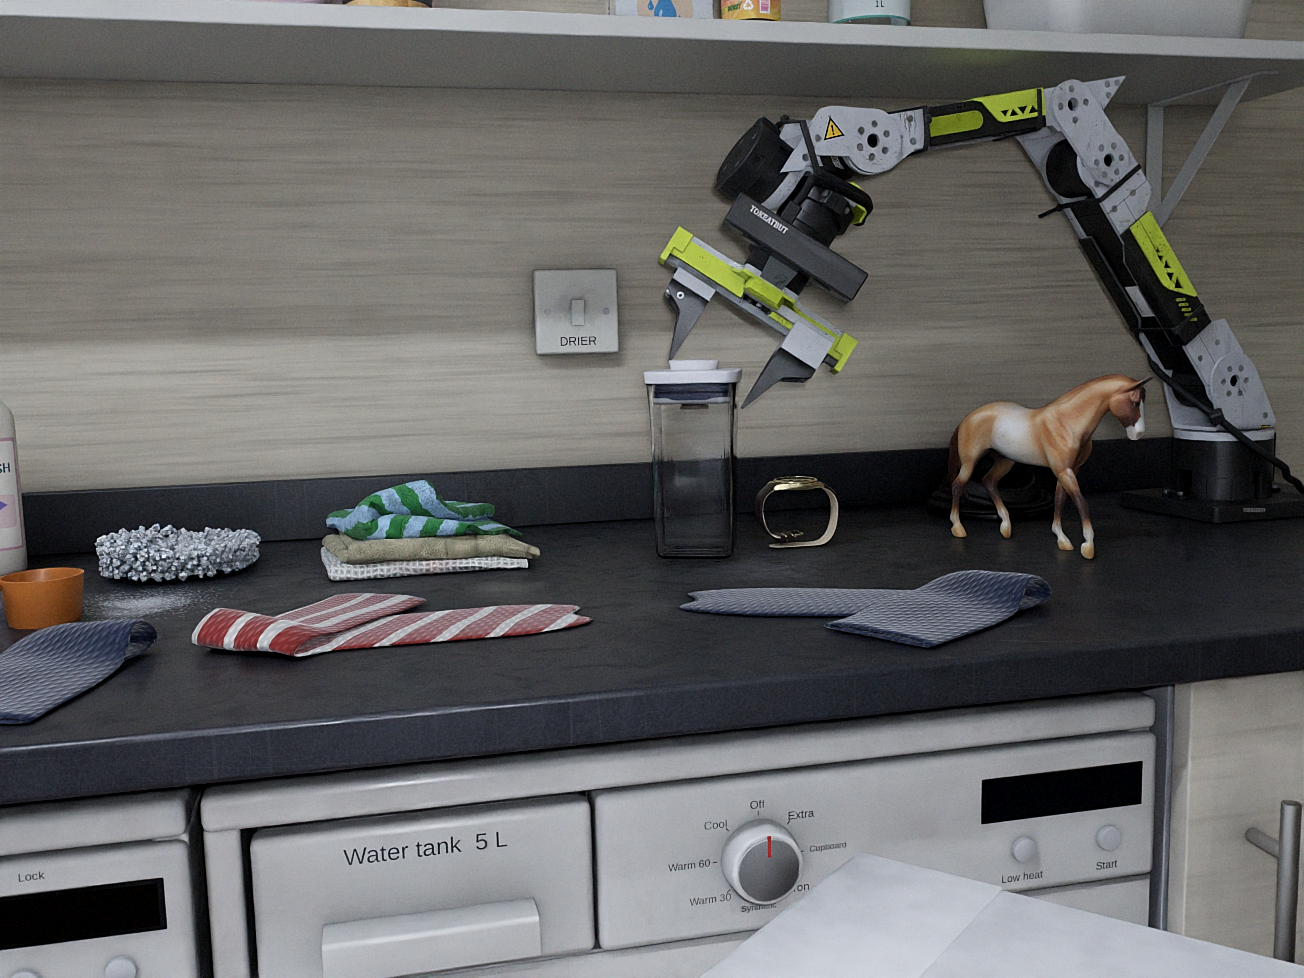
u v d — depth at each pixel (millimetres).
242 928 684
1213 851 805
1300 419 1490
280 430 1208
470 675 711
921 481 1362
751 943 446
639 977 740
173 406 1182
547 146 1237
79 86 1129
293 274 1194
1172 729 810
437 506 1039
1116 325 1415
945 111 1070
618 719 675
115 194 1147
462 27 984
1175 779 807
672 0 1160
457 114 1212
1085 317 1404
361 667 734
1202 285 1435
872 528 1199
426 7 1032
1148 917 840
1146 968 420
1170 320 1176
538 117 1231
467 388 1247
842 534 1168
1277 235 1451
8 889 644
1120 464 1420
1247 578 926
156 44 1003
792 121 1037
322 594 949
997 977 416
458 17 982
